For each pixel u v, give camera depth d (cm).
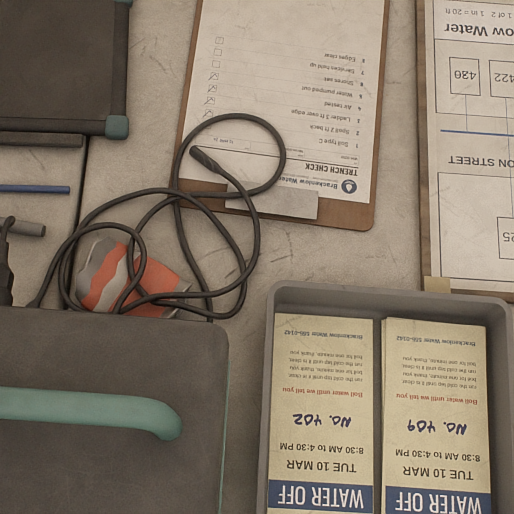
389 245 105.3
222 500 94.0
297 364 98.9
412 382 98.4
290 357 99.1
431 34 114.5
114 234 102.9
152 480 75.4
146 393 77.8
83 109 106.2
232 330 100.2
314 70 111.9
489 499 94.9
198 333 80.1
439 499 94.5
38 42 108.6
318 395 97.9
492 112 111.4
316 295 98.9
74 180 104.7
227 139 107.7
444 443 96.5
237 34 112.7
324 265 103.8
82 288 96.4
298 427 96.6
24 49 108.2
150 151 106.7
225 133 107.9
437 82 112.2
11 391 71.4
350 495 94.7
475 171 108.5
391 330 100.2
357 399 98.2
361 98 111.1
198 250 103.1
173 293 96.0
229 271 102.5
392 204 107.1
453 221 106.0
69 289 103.1
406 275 104.2
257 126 108.6
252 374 98.8
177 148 106.8
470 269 104.2
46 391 72.0
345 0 115.7
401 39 115.0
